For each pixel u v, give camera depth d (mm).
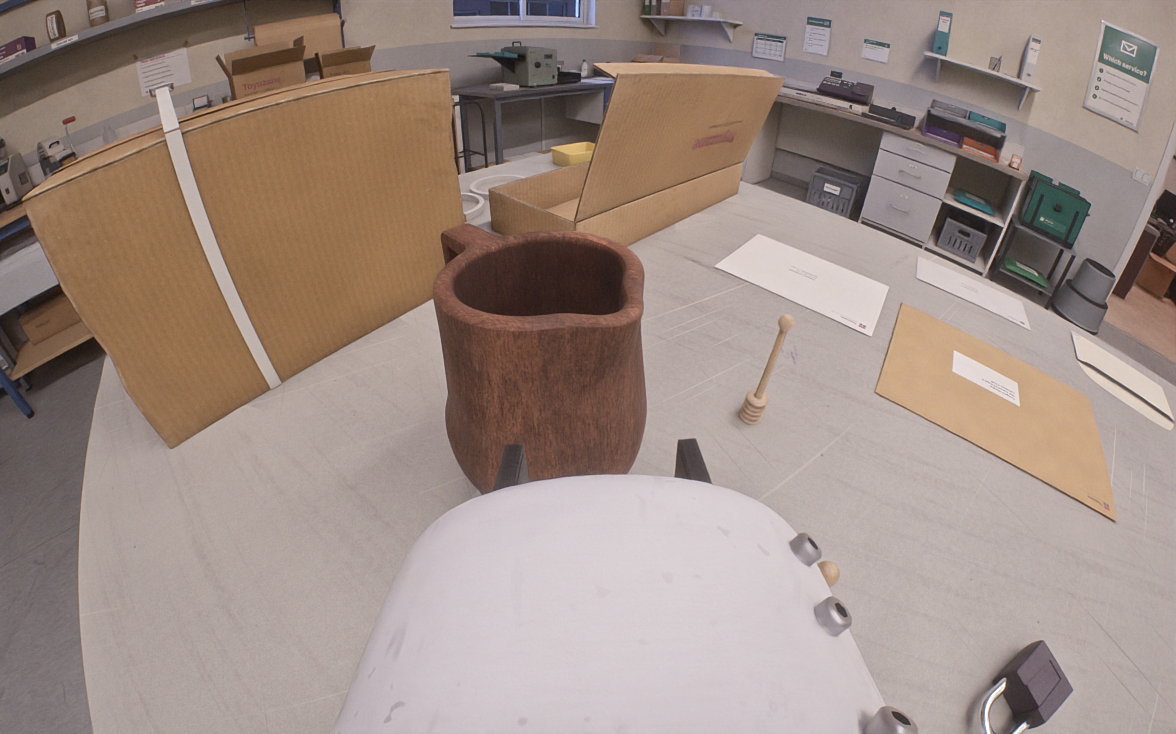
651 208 622
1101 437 284
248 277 308
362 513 267
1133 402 315
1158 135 1146
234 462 284
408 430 335
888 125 2226
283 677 162
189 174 236
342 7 1969
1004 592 190
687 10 3313
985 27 1826
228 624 178
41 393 1101
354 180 362
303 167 316
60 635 434
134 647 139
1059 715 101
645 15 3528
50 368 1245
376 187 384
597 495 57
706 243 639
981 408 341
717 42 3418
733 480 303
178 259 251
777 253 616
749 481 302
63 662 383
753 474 307
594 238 242
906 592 211
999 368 392
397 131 376
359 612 208
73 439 968
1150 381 334
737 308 495
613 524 51
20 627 370
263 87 1478
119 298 217
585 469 215
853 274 574
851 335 454
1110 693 91
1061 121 1685
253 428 317
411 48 2410
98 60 1113
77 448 943
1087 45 1330
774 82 643
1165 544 155
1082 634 138
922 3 2073
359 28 2109
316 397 357
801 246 647
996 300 530
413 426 339
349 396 362
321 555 235
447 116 413
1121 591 147
